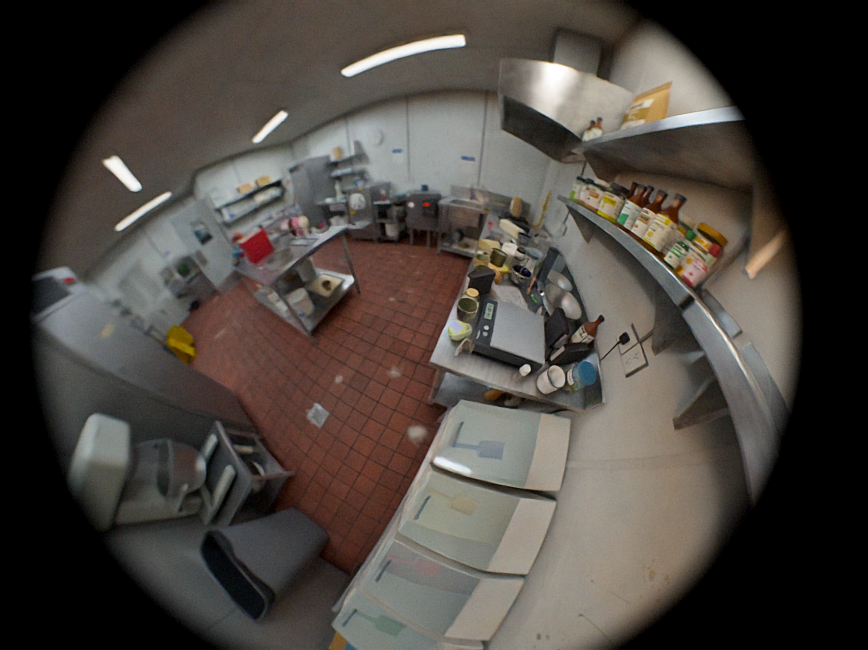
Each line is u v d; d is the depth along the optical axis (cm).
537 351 50.9
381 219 260.7
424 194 201.5
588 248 64.2
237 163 128.6
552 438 41.5
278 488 62.1
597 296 54.5
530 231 123.3
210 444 41.5
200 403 51.8
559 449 38.1
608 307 45.4
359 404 129.8
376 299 205.3
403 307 196.1
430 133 156.0
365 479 89.9
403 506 53.4
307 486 78.4
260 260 120.6
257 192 207.0
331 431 112.9
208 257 174.8
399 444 110.0
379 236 282.3
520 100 30.2
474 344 56.4
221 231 181.3
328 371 147.5
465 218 201.6
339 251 289.4
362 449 105.8
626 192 19.6
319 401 128.8
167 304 143.7
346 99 97.4
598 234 53.3
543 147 83.4
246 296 227.7
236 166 130.8
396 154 200.3
